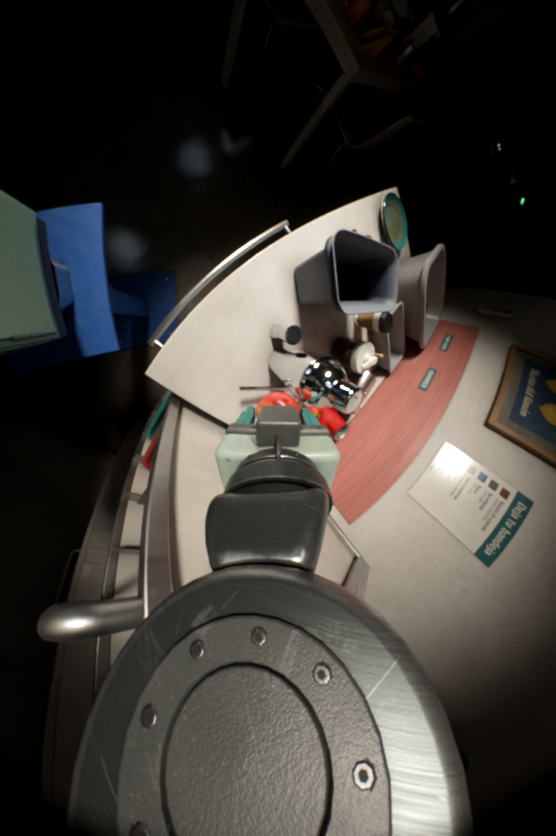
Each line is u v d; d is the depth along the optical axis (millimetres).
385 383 522
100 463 761
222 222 585
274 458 83
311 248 230
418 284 272
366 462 428
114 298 328
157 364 219
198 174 337
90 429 739
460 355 344
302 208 686
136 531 205
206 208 492
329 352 399
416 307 332
